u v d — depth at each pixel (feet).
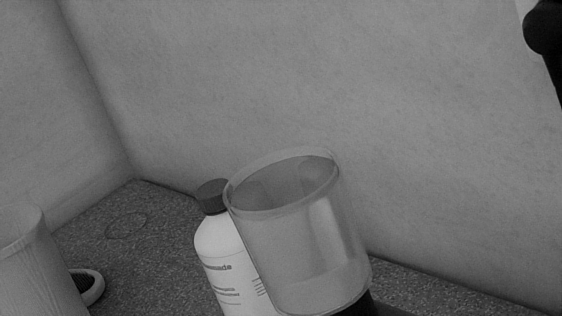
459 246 3.660
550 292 3.443
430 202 3.643
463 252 3.662
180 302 4.173
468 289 3.694
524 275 3.492
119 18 4.505
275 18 3.709
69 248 4.805
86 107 5.018
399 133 3.559
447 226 3.647
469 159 3.374
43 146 4.915
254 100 4.093
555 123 3.022
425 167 3.558
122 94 4.869
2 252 3.503
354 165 3.848
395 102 3.486
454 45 3.144
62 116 4.949
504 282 3.589
